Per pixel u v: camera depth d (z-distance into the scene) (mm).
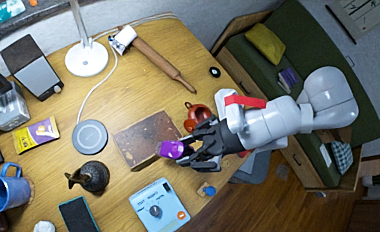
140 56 539
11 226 259
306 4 1250
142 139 424
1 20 240
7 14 244
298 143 1344
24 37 271
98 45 475
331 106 203
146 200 345
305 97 461
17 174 286
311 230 1439
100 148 399
